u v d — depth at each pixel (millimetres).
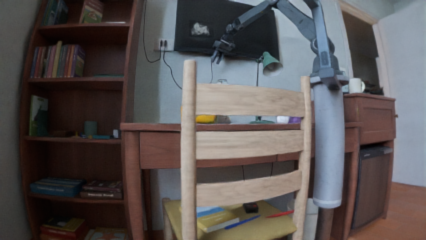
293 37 1451
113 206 997
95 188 824
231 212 612
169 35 1186
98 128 1015
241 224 513
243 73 1301
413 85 1543
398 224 884
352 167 839
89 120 1003
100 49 1044
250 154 414
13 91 675
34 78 732
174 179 1129
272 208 615
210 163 638
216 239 432
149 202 1011
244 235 448
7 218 517
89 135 819
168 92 1160
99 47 1043
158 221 1079
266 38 1295
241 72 1298
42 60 768
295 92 473
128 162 568
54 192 733
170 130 599
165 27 1182
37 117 795
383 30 1865
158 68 1153
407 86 1623
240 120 1269
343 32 1636
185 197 376
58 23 820
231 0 1327
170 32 1189
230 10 1238
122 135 825
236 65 1292
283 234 459
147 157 586
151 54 1147
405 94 1655
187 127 381
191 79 386
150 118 1120
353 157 839
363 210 935
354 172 829
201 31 1171
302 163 488
